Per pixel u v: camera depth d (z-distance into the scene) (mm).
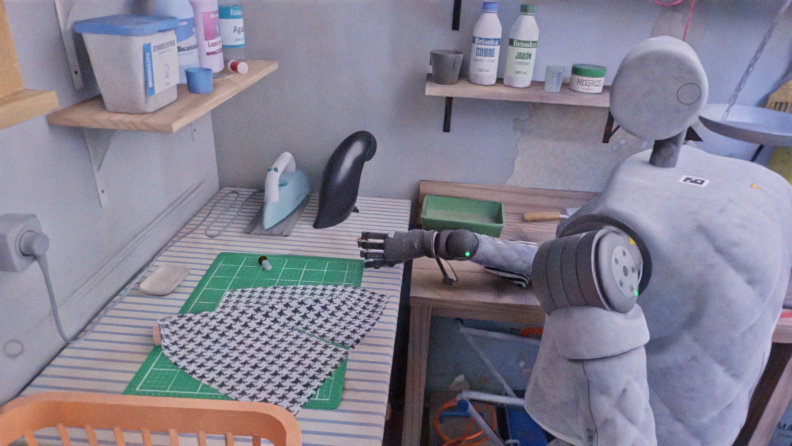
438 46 1445
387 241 1186
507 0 1385
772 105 1431
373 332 1034
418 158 1592
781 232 660
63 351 938
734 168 760
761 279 598
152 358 930
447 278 1205
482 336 1697
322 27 1439
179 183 1396
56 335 958
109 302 1116
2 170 808
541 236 1495
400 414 1973
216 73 1264
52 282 937
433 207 1605
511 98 1314
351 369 937
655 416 687
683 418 673
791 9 1359
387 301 1127
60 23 903
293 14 1428
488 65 1339
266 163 1625
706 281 606
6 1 793
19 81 478
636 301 663
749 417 1368
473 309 1199
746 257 597
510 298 1203
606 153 1553
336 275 1208
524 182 1607
